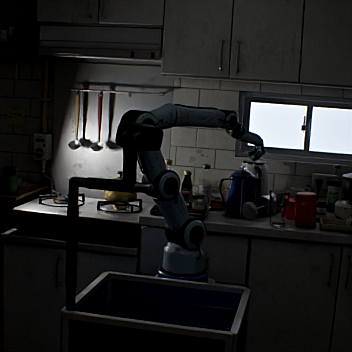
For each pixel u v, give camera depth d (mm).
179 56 2895
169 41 2894
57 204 3062
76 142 3324
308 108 3179
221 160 3243
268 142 3290
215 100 3208
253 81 2867
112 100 3310
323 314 2669
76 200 1982
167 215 2442
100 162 3369
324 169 3148
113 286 2471
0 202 3368
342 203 2872
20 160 3458
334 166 3031
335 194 3026
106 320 1992
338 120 3166
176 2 2863
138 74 3265
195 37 2869
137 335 1981
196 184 3285
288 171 3185
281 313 2704
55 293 2898
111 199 2982
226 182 3254
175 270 2483
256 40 2818
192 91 3224
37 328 2942
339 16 2733
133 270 2808
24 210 2891
